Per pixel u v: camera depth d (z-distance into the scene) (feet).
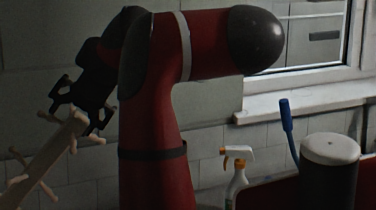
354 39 7.026
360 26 7.017
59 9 4.950
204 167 6.025
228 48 2.766
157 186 2.612
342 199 2.591
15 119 5.018
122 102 2.672
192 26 2.718
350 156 2.557
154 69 2.618
